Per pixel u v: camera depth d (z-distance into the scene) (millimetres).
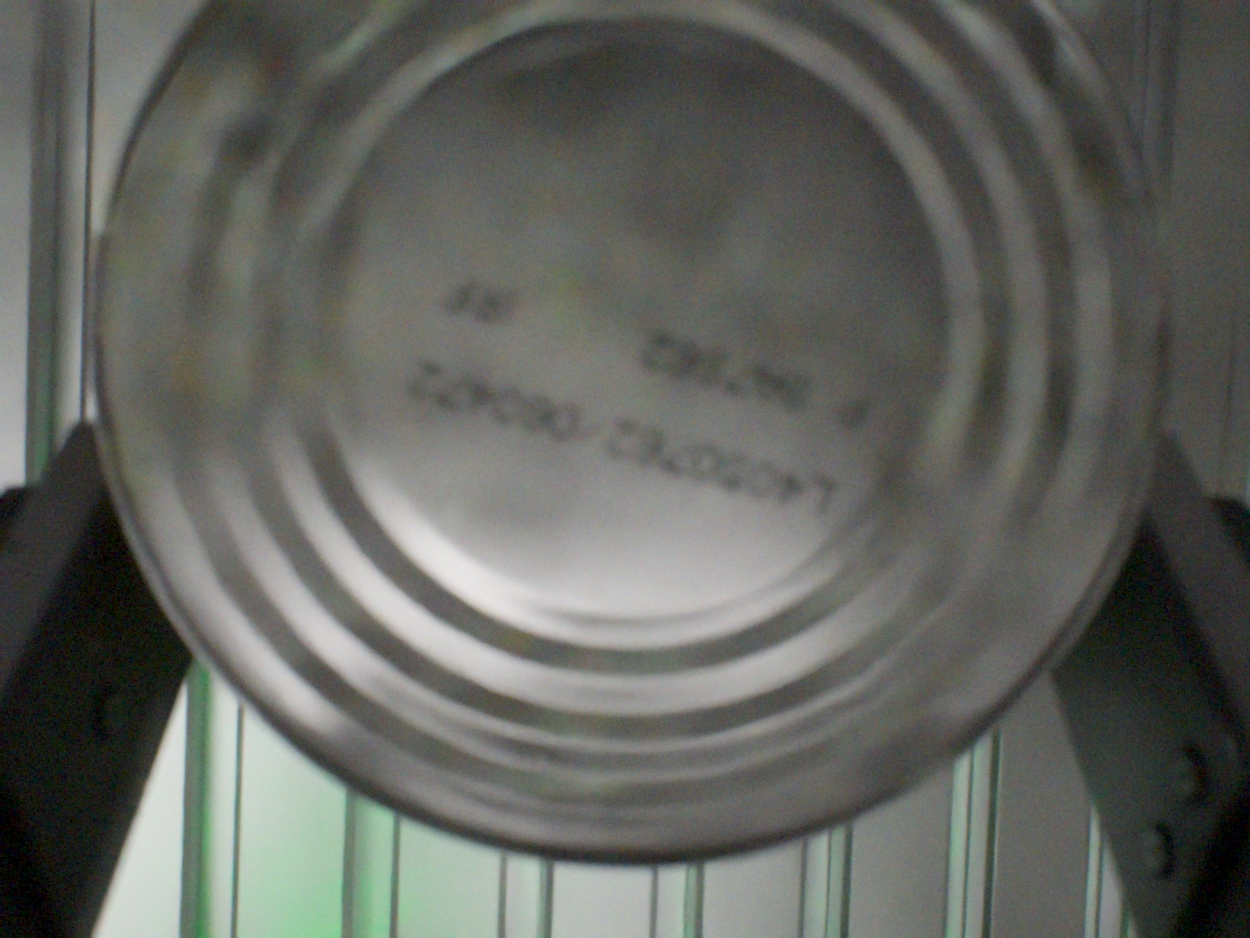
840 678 96
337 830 271
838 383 96
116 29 259
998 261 97
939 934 288
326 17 96
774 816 96
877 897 286
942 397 97
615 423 96
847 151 96
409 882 274
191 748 268
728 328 96
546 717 96
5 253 259
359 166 96
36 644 87
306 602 95
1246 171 289
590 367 96
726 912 282
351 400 96
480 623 96
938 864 288
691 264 96
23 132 258
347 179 96
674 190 96
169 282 96
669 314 96
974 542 96
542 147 96
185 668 114
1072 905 292
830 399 96
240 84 96
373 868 285
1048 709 289
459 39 96
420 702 96
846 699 96
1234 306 290
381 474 96
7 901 85
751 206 96
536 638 96
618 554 96
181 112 96
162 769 267
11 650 87
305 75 96
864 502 96
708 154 96
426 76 96
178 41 95
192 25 95
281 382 96
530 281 96
